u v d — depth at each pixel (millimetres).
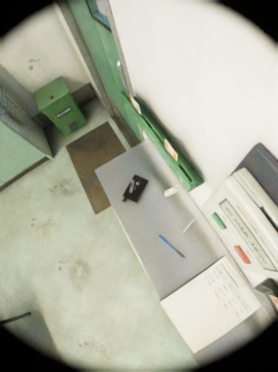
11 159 1648
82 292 1456
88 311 1392
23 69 1518
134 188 721
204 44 203
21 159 1719
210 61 213
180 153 504
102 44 849
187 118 367
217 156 338
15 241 1743
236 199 242
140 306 1341
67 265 1562
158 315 1294
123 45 448
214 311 524
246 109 205
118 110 1651
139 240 665
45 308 1456
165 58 307
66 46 1552
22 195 1924
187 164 489
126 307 1356
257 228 225
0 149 1487
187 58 251
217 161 349
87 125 2091
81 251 1585
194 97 298
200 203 620
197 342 498
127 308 1352
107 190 761
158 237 649
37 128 2016
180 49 252
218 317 515
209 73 229
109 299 1400
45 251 1647
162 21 245
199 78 255
